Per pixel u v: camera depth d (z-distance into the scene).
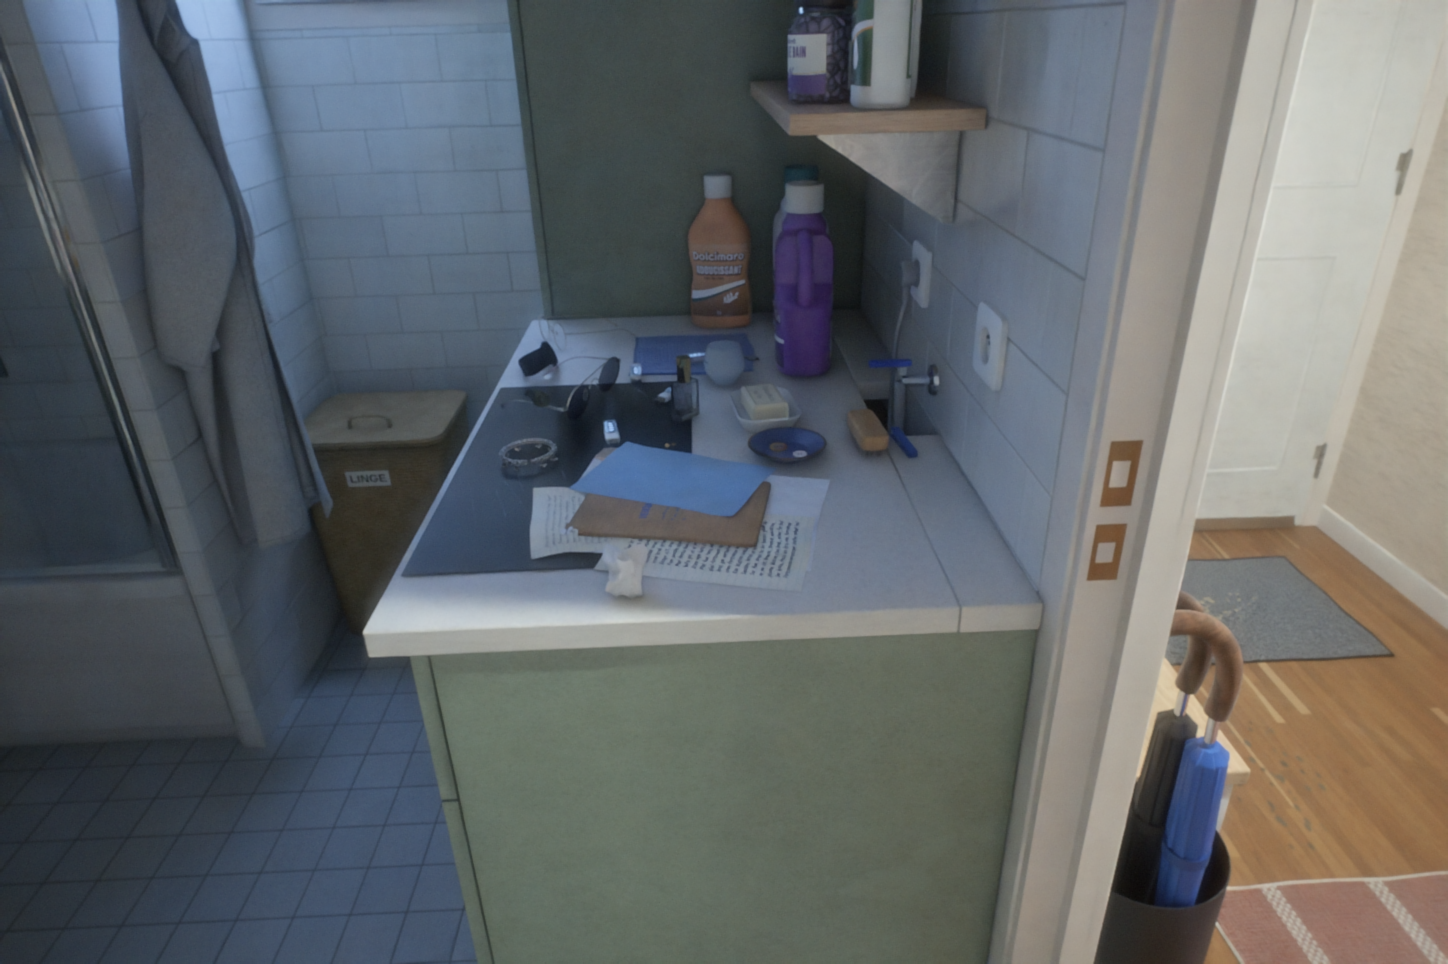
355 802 1.831
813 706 0.895
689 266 1.701
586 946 1.038
